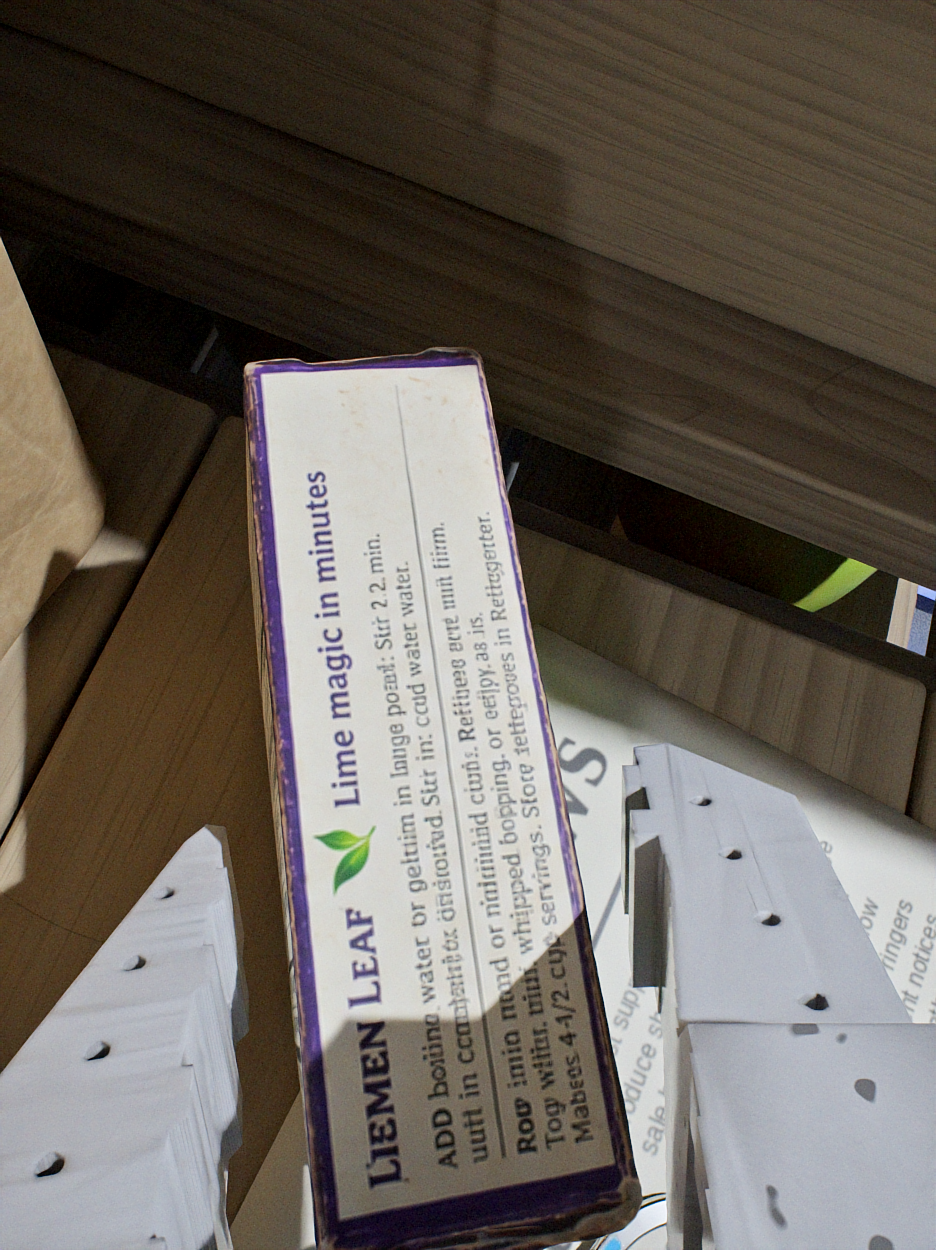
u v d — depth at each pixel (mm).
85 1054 74
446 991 88
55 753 161
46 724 163
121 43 184
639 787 105
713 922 82
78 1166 64
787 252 176
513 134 173
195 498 179
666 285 194
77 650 167
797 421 188
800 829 95
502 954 90
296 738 94
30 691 164
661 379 187
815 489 186
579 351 186
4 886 153
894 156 153
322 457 105
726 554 311
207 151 189
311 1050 84
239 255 183
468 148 179
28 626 167
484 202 189
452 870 92
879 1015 70
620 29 149
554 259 193
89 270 352
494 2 152
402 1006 87
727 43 146
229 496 180
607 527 376
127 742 163
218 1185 76
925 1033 56
